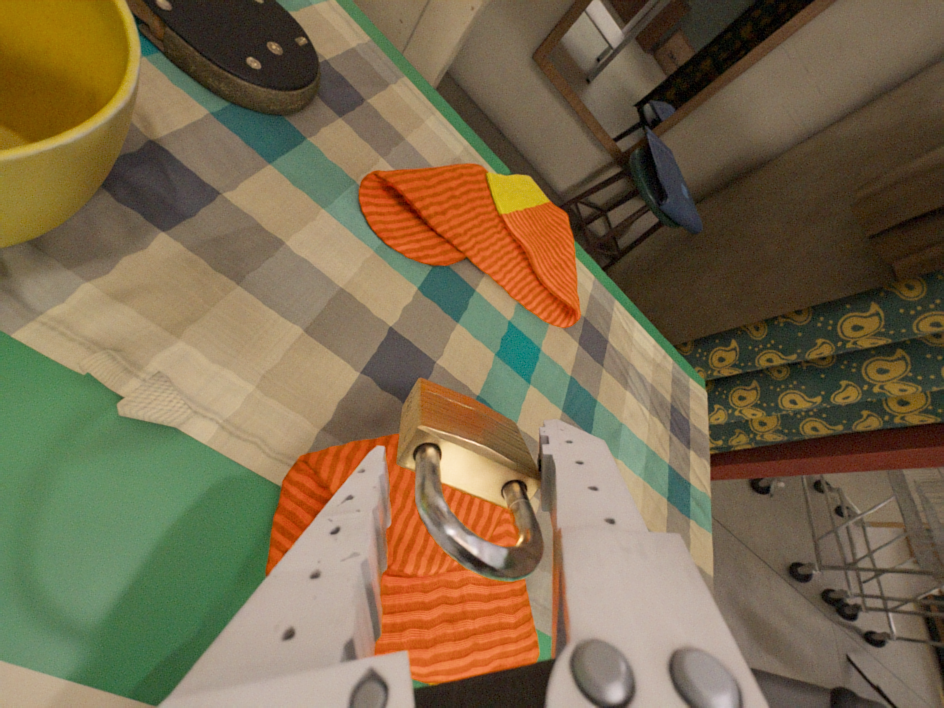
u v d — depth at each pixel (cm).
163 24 16.8
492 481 10.4
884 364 60.2
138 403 11.9
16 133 13.0
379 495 8.5
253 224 17.5
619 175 145.0
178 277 15.0
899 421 62.3
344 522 7.5
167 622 11.8
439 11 43.4
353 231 20.7
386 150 24.3
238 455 14.3
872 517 286.6
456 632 14.9
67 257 13.2
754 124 140.7
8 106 12.6
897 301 57.8
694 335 120.6
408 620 14.2
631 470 28.6
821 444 75.6
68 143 8.3
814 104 131.0
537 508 21.9
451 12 43.1
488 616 15.9
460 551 7.3
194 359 14.4
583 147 167.1
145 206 15.2
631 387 32.5
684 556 5.1
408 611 14.4
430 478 8.5
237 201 17.5
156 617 11.7
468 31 45.7
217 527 13.3
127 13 10.0
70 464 11.7
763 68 128.9
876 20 112.8
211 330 15.1
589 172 174.0
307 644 5.2
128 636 11.2
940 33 110.4
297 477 14.5
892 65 118.2
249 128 19.1
